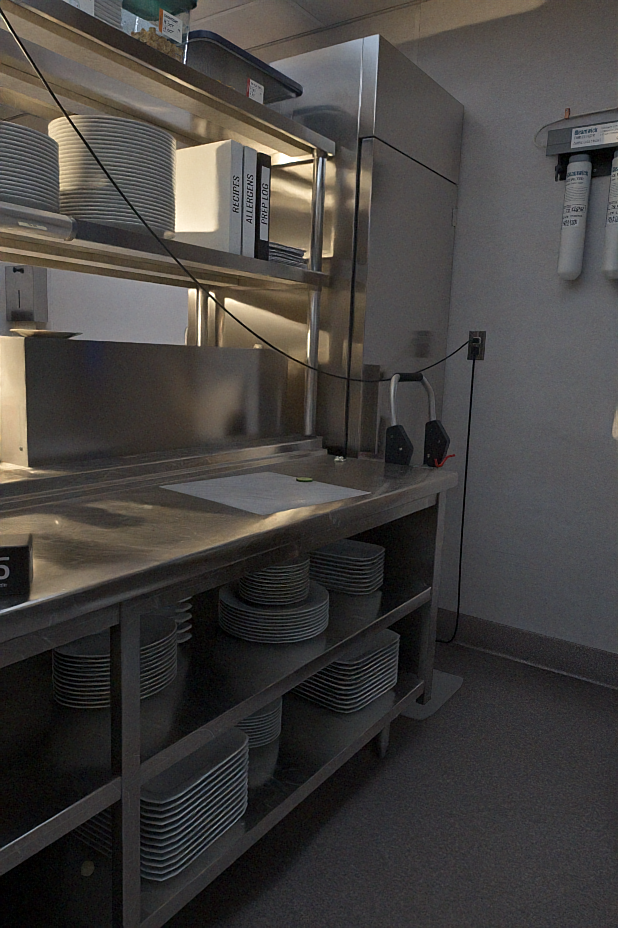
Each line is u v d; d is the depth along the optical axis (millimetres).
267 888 1511
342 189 2175
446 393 2780
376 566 1891
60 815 961
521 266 2552
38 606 856
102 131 1531
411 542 2028
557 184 2447
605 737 2182
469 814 1785
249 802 1449
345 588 1861
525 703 2381
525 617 2694
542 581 2639
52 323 4225
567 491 2547
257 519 1316
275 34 2982
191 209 1899
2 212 1255
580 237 2344
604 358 2421
